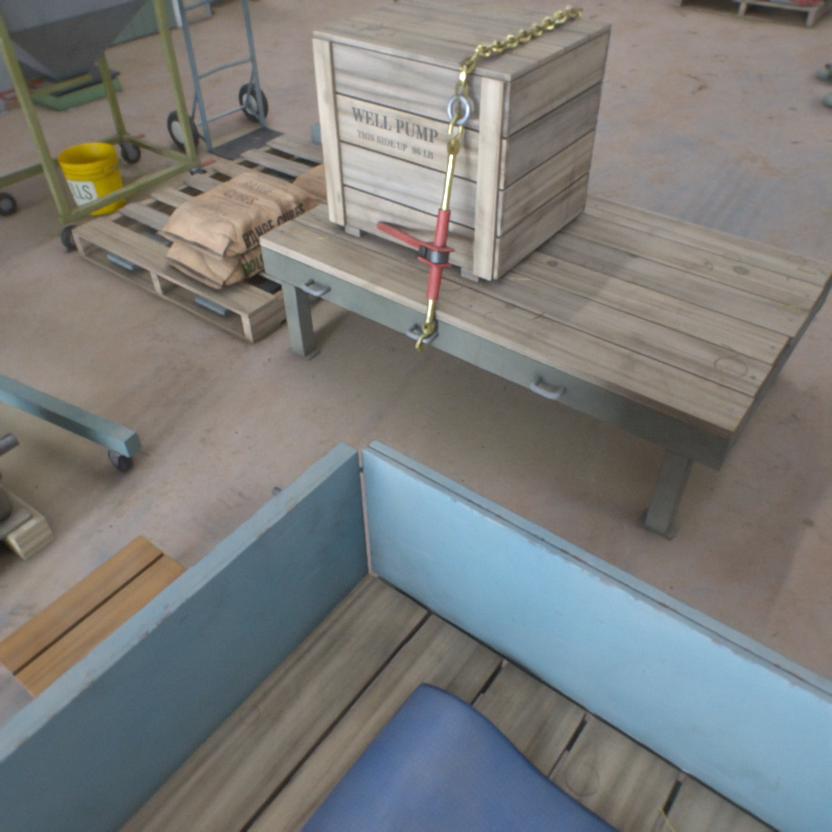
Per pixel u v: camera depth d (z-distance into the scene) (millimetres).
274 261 2362
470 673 1240
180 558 1942
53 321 2743
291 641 1254
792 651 1730
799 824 1020
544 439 2261
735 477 2138
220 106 4349
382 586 1369
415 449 2233
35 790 887
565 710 1192
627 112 4229
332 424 2318
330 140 2160
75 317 2761
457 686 1223
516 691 1216
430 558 1233
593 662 1109
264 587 1117
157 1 2972
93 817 1002
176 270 2764
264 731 1170
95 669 903
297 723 1179
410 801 1028
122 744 989
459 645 1279
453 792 1047
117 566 1785
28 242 3180
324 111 2113
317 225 2393
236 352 2595
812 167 3670
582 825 1045
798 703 893
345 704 1202
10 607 1836
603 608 1023
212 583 1007
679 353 1881
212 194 2720
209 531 2007
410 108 1944
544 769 1124
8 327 2717
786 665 900
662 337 1932
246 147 3889
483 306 2044
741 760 1021
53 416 2139
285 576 1153
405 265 2207
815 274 2152
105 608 1698
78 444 2261
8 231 3253
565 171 2164
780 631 1769
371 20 2066
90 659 913
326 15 5774
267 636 1183
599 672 1114
